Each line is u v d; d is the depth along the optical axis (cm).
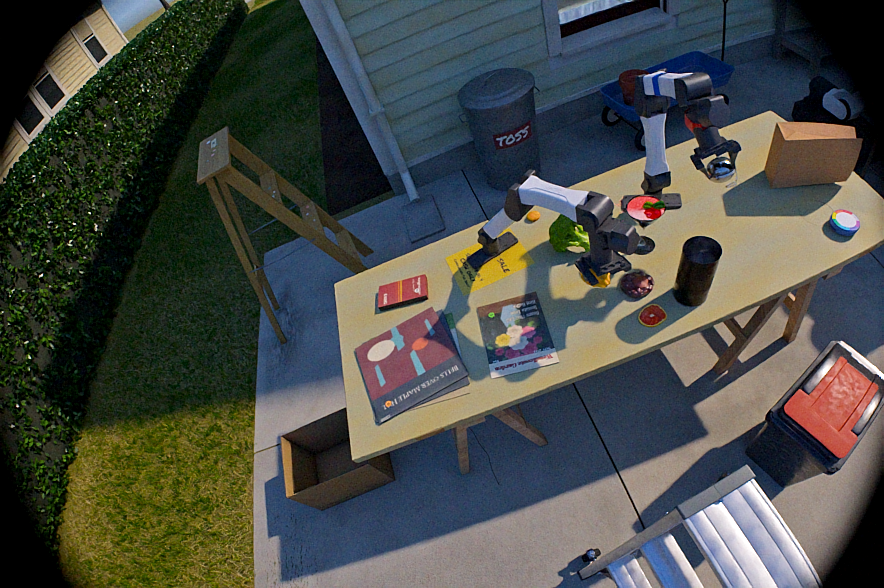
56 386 270.7
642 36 269.0
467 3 230.6
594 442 173.4
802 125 117.0
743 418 159.3
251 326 283.4
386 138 274.9
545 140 307.2
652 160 126.7
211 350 279.7
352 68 236.9
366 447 121.0
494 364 124.0
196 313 312.6
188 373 273.9
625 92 256.2
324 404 226.4
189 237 386.0
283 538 187.7
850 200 118.1
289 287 295.0
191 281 339.3
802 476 122.1
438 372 127.4
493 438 187.6
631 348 114.5
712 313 112.8
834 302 172.3
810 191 125.2
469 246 157.3
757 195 131.1
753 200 130.5
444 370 127.2
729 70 247.4
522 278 140.6
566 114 301.8
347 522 184.1
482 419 121.8
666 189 144.7
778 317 178.0
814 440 107.9
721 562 79.3
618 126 292.4
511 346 125.9
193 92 645.6
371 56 241.6
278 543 186.9
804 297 138.9
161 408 260.9
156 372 284.2
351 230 312.7
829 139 109.6
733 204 132.1
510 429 187.7
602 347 117.4
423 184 318.1
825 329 167.2
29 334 258.6
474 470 181.7
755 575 75.4
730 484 86.1
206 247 364.0
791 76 273.1
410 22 232.0
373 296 156.9
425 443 195.9
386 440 120.5
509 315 132.8
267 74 633.2
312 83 532.8
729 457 152.9
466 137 297.2
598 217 93.9
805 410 111.1
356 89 252.9
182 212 427.2
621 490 159.2
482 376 123.4
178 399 262.2
